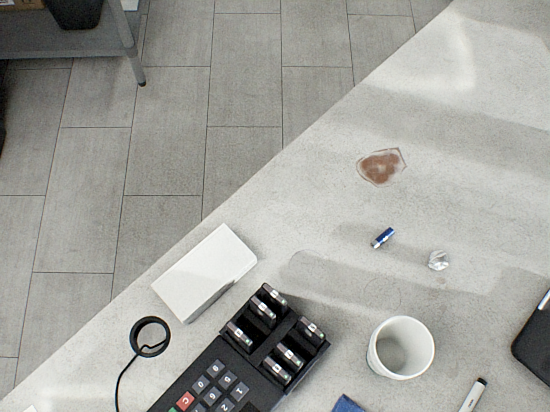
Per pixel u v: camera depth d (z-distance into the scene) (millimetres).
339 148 996
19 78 2120
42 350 1670
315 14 2261
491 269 899
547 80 1069
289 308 832
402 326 759
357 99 1043
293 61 2153
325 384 821
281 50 2178
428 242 919
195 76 2120
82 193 1903
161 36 2208
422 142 1003
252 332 840
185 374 802
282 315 821
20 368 1645
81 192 1905
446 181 969
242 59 2156
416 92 1051
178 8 2274
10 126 2023
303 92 2089
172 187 1914
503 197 956
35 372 824
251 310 827
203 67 2139
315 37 2207
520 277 893
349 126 1017
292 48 2181
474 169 980
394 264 902
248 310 830
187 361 835
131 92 2087
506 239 922
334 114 1028
